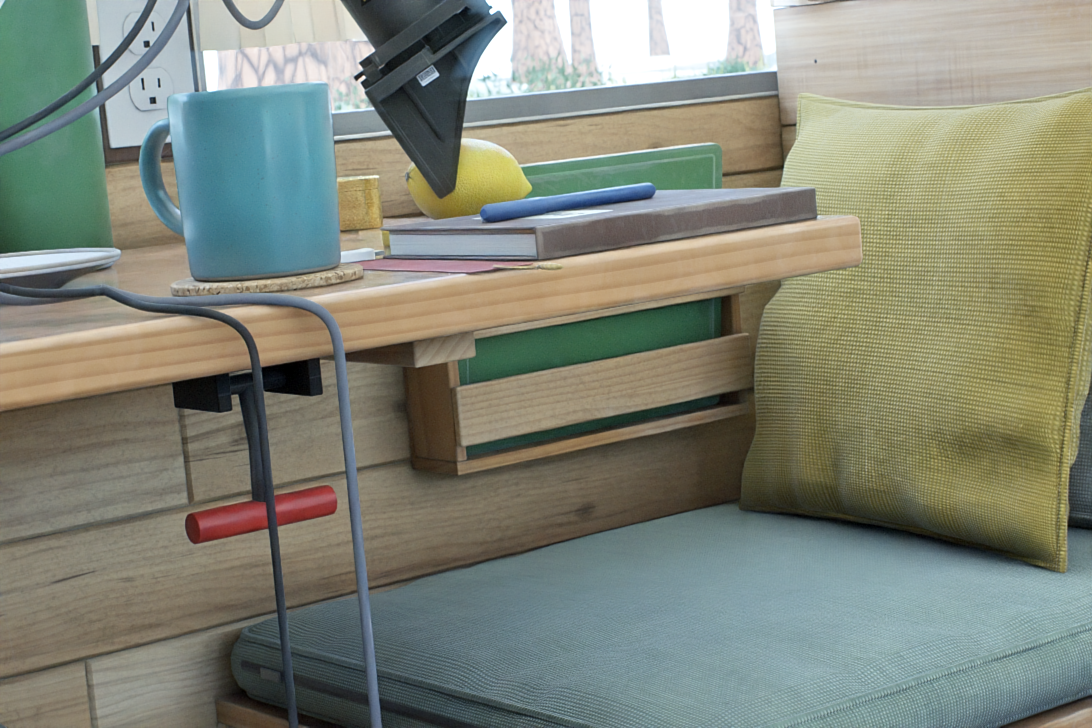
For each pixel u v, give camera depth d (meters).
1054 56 1.778
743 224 1.325
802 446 1.784
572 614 1.582
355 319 1.149
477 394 1.754
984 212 1.637
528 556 1.804
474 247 1.278
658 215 1.283
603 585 1.659
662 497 1.963
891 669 1.412
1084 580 1.565
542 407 1.792
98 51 1.627
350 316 1.147
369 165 1.770
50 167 1.426
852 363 1.737
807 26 1.979
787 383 1.802
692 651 1.460
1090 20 1.746
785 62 2.006
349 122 1.781
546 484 1.887
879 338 1.719
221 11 1.651
